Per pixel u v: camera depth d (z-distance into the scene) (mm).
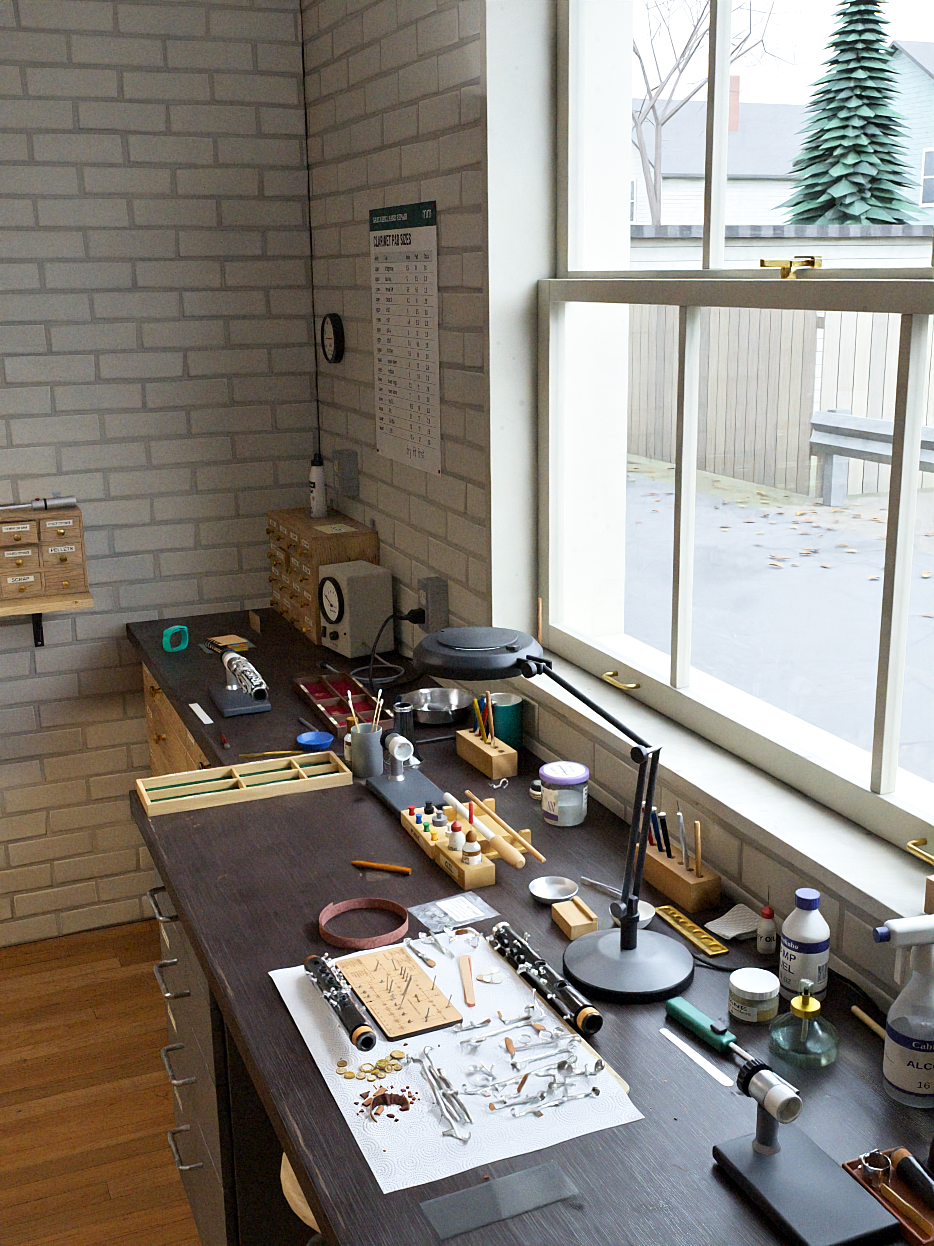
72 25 3184
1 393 3311
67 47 3193
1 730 3501
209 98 3343
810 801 1906
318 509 3444
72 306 3328
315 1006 1655
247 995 1693
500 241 2492
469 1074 1511
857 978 1696
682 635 2216
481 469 2638
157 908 2160
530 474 2626
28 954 3597
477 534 2695
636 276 2276
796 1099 1314
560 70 2444
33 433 3362
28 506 3284
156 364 3439
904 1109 1446
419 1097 1470
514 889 1972
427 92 2673
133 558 3531
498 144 2447
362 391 3263
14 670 3477
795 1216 1258
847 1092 1477
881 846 1755
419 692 2774
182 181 3361
